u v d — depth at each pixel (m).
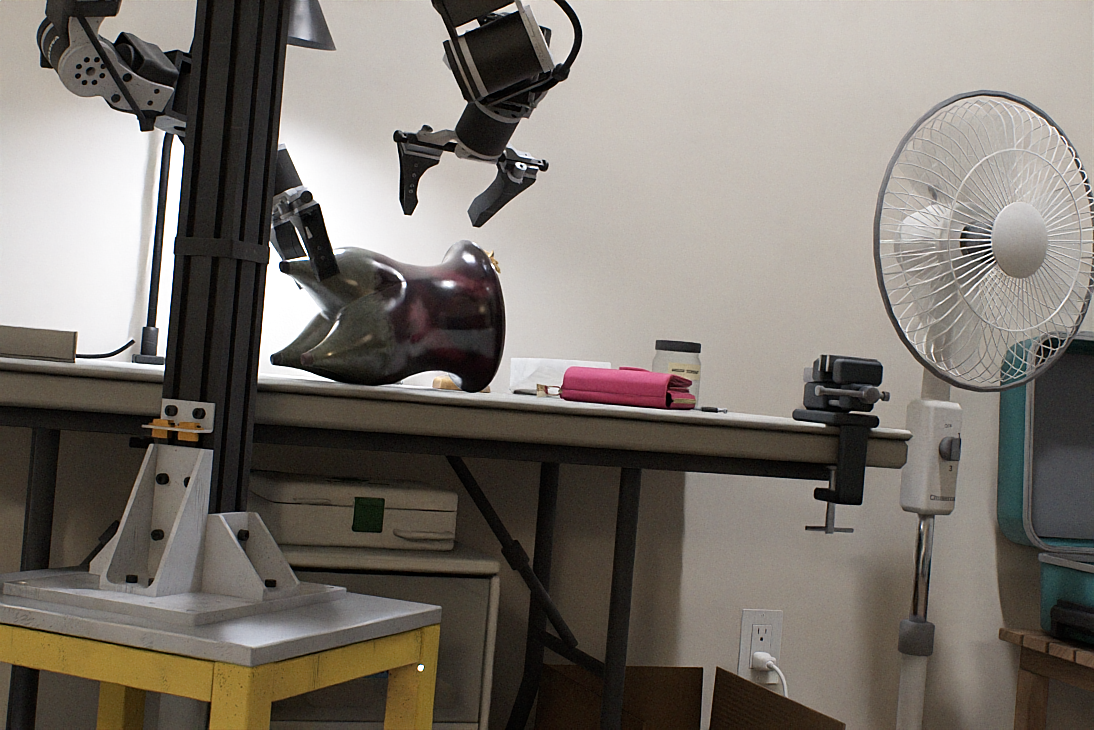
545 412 1.648
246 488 1.433
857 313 2.474
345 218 2.210
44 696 2.087
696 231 2.383
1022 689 2.401
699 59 2.381
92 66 1.564
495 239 2.281
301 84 2.187
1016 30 2.562
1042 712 2.390
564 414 1.658
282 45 1.436
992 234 2.084
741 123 2.405
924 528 2.213
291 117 2.183
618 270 2.343
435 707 1.752
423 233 2.246
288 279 2.185
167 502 1.391
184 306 1.410
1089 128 2.610
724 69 2.395
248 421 1.428
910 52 2.499
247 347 1.419
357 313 1.714
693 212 2.381
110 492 2.111
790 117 2.432
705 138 2.386
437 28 2.249
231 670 1.193
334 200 2.204
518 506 2.297
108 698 1.585
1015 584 2.575
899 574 2.504
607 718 1.832
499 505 2.288
